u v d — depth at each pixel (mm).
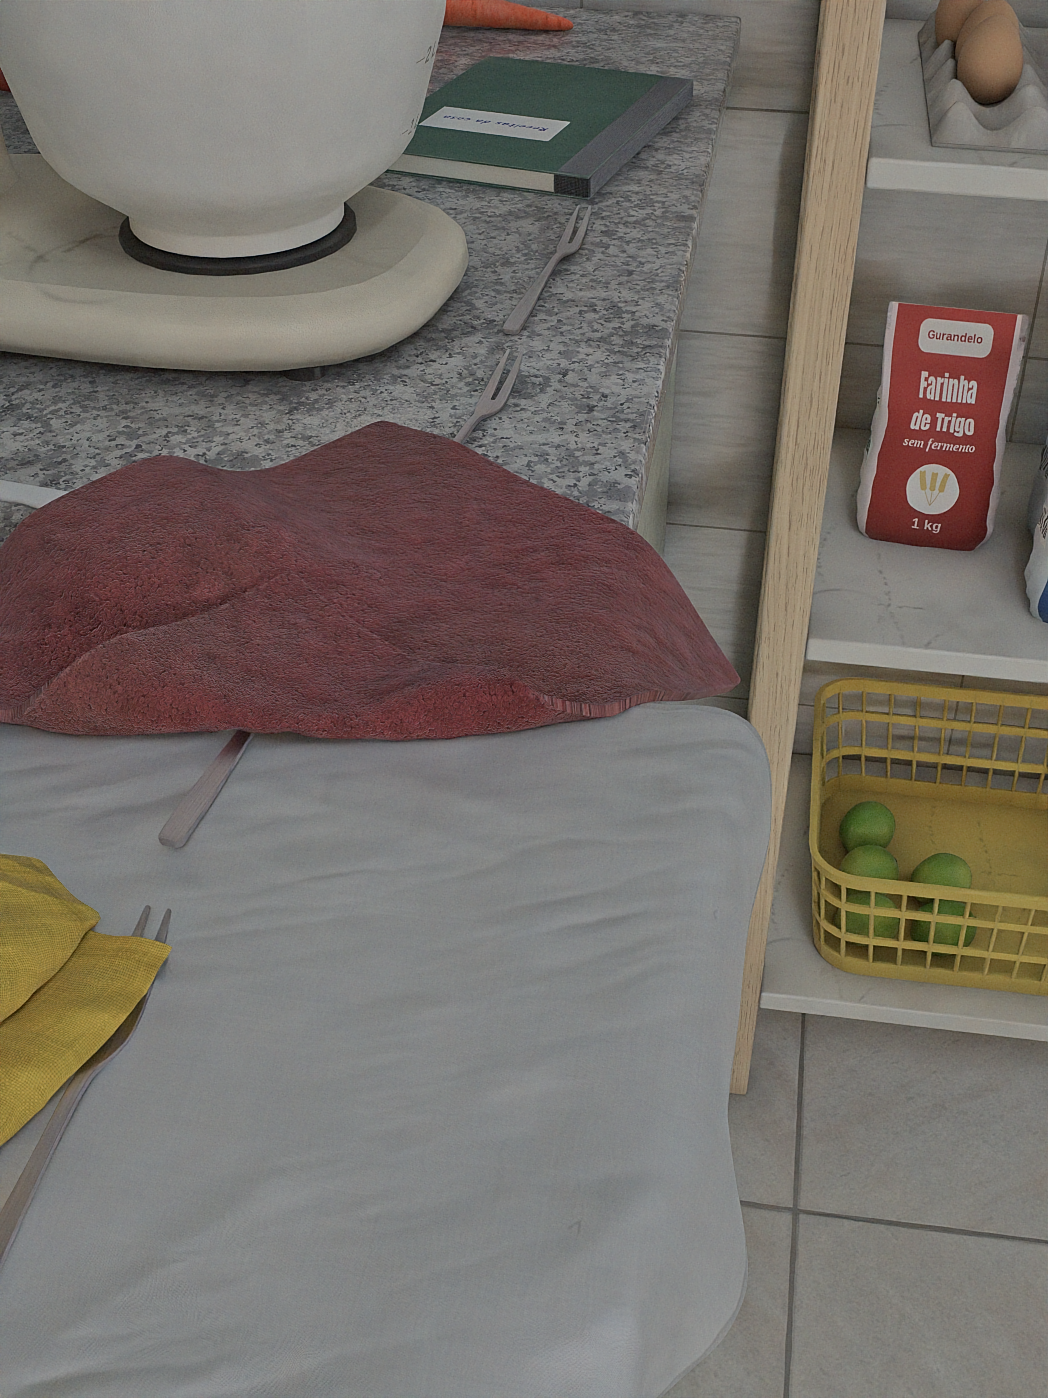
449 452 672
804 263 1044
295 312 727
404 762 522
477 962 452
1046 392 1437
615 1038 427
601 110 1024
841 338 1071
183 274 753
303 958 453
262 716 517
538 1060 422
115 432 704
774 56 1306
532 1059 422
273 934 460
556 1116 407
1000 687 1629
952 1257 1385
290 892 474
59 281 747
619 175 968
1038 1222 1413
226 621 553
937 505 1292
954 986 1449
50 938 438
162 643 531
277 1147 401
